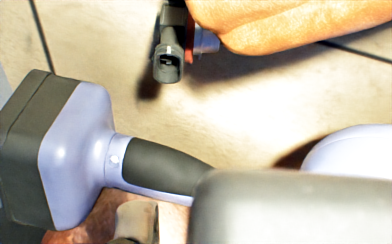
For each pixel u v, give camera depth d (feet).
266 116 1.364
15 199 1.285
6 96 1.718
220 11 0.879
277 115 1.346
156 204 0.709
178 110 1.467
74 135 1.191
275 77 1.243
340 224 0.195
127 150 1.227
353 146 1.119
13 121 1.204
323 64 1.163
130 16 1.243
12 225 7.897
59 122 1.206
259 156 1.510
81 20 1.310
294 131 1.374
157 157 1.219
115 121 1.614
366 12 0.784
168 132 1.567
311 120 1.319
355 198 0.197
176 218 1.309
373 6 0.772
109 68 1.422
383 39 1.060
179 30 1.111
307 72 1.197
